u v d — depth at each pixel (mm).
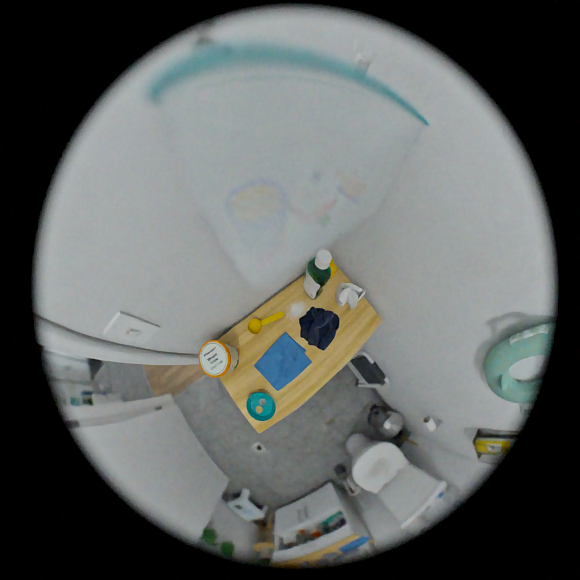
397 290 427
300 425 973
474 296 191
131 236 106
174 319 266
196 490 343
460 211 159
